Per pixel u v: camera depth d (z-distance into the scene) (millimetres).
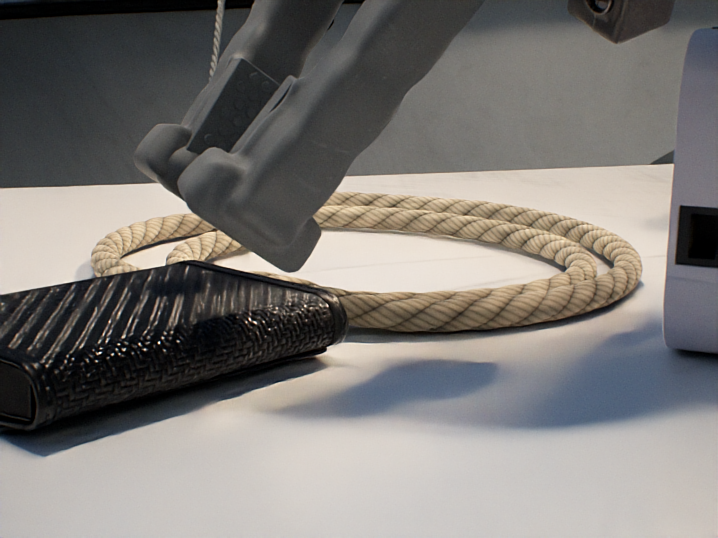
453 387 315
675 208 331
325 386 314
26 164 2401
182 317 305
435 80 1776
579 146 1711
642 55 1648
